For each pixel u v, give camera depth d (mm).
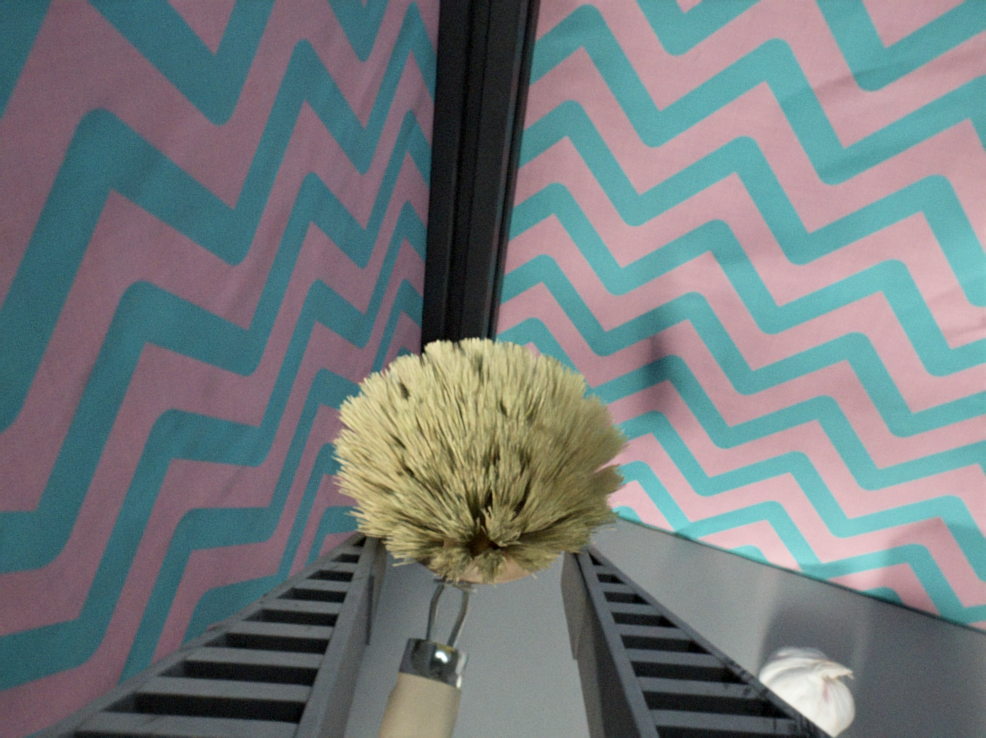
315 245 287
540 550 158
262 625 129
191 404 235
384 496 163
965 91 329
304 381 311
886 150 352
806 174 369
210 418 248
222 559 284
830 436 448
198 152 205
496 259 435
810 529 493
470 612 461
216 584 285
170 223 202
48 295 169
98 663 226
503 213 417
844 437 446
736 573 512
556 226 427
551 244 434
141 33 174
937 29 320
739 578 508
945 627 496
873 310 397
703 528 522
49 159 159
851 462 454
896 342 403
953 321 387
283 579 349
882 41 328
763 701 122
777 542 508
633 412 484
